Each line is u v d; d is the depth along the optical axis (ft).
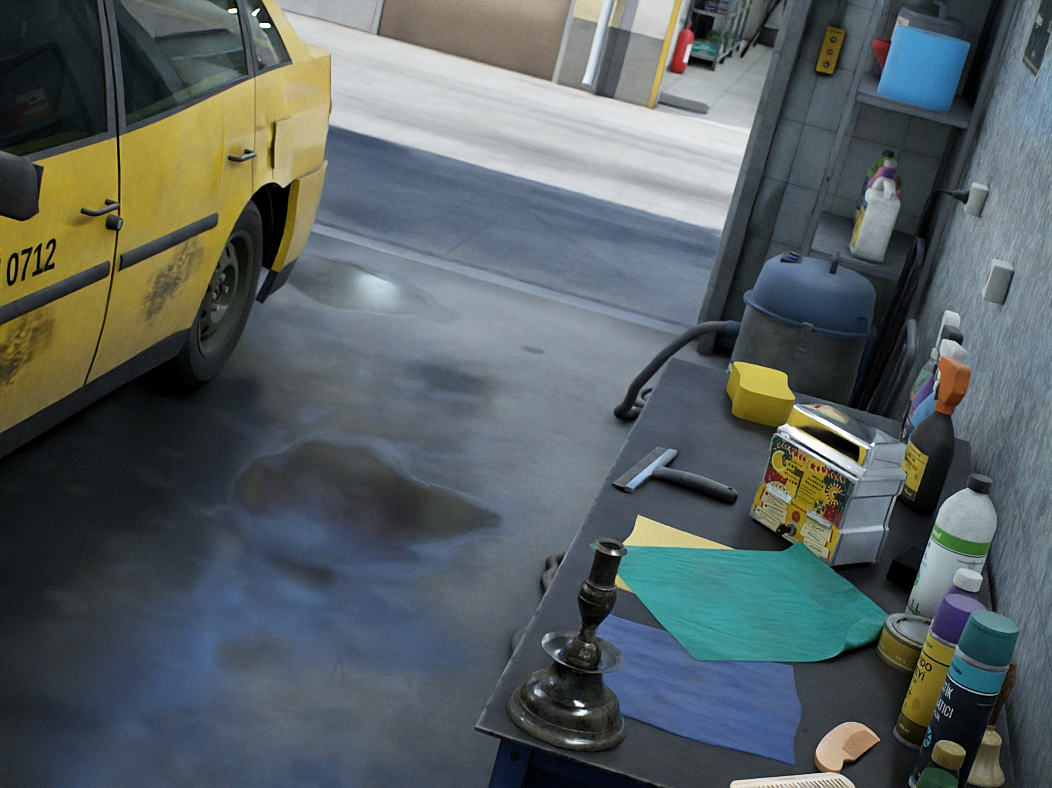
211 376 17.746
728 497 9.545
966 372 9.969
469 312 22.721
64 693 11.598
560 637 6.810
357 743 11.858
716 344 24.002
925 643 7.209
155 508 14.707
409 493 16.332
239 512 15.028
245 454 16.310
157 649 12.445
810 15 22.580
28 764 10.725
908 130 22.695
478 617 14.154
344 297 22.036
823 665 7.836
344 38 44.252
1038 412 9.697
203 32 19.436
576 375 21.160
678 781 6.545
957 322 11.168
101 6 13.419
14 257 12.175
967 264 16.302
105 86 13.425
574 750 6.578
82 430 15.950
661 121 43.289
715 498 9.596
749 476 10.084
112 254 13.847
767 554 8.956
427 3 45.754
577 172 34.050
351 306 21.728
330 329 20.623
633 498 9.299
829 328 17.963
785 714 7.277
